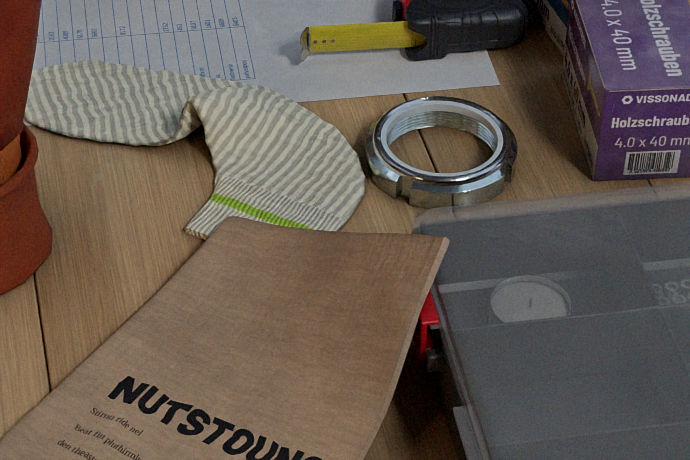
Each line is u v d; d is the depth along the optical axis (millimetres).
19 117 839
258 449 781
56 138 959
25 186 851
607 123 914
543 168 947
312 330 816
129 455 785
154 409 805
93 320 854
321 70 1009
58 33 1032
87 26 1037
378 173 926
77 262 885
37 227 874
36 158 852
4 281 863
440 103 961
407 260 799
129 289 871
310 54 1020
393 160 923
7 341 843
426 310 788
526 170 945
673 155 931
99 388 815
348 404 780
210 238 886
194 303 854
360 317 801
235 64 1012
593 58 924
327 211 910
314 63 1014
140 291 870
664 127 919
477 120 958
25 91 834
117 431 795
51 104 973
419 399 819
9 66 816
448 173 917
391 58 1019
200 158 948
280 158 942
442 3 1011
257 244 872
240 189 922
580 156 955
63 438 792
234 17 1047
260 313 840
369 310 800
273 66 1011
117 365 826
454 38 1009
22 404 812
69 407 806
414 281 789
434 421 809
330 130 961
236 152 944
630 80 906
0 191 831
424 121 968
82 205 918
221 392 809
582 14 950
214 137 940
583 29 945
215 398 807
